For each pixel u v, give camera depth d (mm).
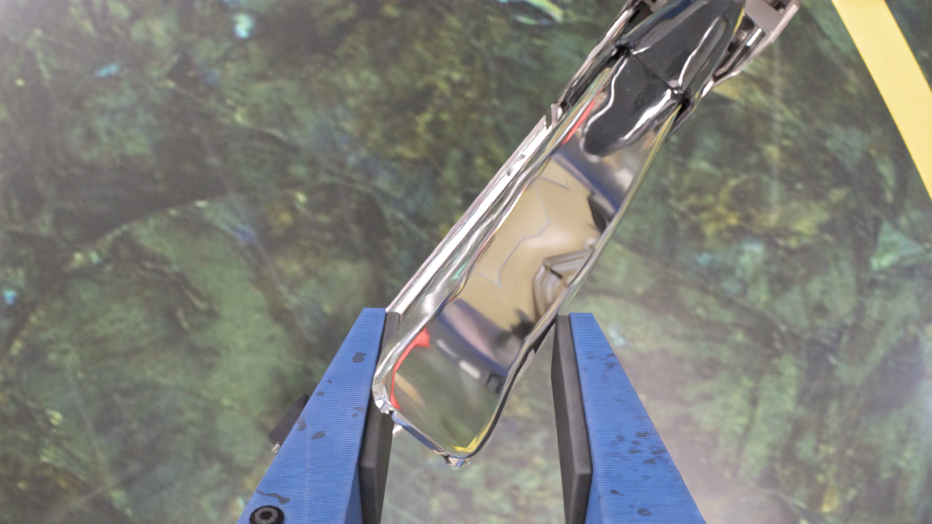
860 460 267
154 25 271
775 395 268
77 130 272
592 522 86
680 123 157
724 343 268
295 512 80
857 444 267
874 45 266
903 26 266
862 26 266
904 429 267
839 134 267
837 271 267
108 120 272
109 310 272
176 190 271
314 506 81
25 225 272
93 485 272
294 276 271
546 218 119
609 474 85
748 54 157
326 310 270
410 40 269
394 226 270
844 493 268
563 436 100
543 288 113
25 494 273
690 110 154
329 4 270
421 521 270
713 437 268
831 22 267
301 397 254
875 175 267
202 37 271
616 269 269
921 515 267
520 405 270
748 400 268
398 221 270
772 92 267
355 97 270
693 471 269
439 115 269
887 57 266
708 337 268
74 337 272
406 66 270
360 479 90
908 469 267
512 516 270
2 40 272
